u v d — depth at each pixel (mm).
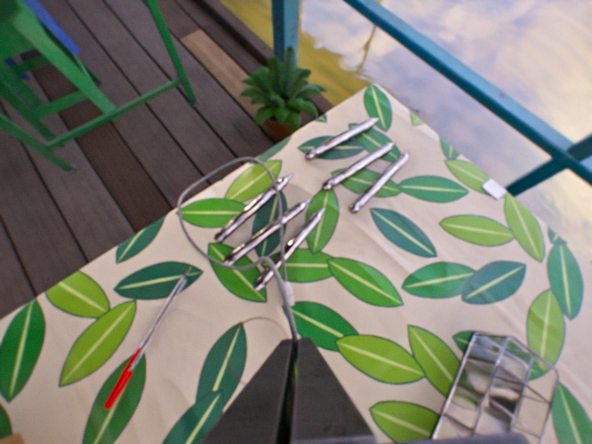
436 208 319
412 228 308
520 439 50
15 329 255
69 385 240
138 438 228
